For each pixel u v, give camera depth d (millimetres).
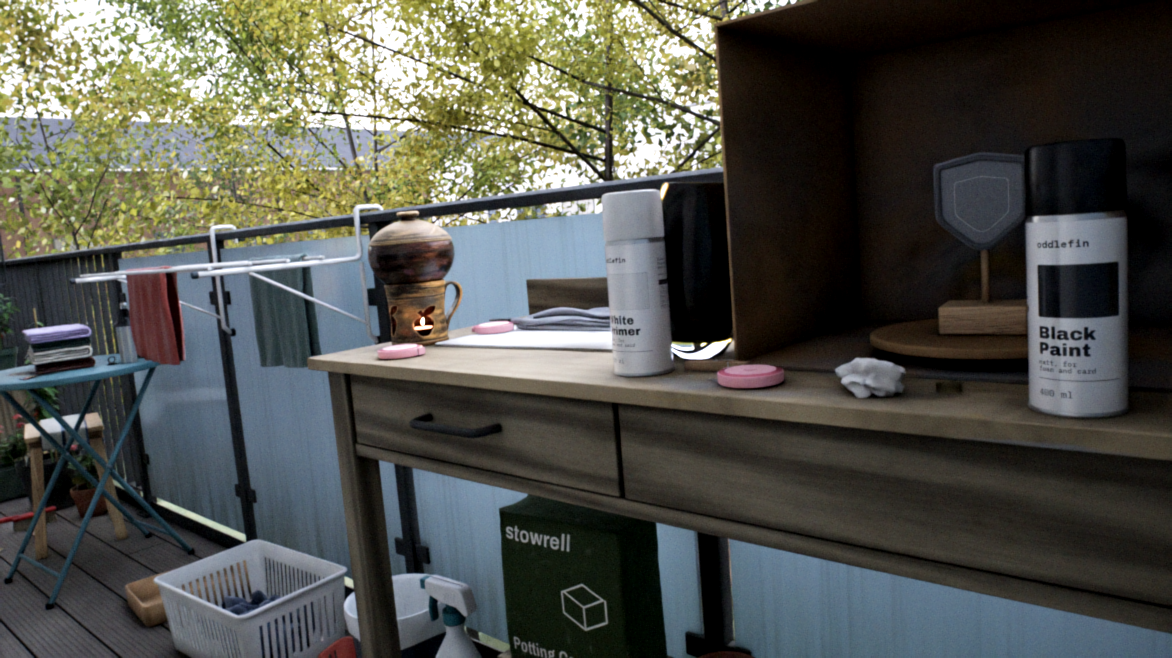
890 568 677
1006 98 958
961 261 1018
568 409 899
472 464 1024
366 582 1226
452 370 993
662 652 1284
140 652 2104
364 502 1218
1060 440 555
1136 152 879
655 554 1272
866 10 805
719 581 1415
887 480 669
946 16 857
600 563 1207
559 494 929
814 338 988
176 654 2081
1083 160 545
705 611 1442
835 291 1047
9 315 4014
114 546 2919
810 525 722
